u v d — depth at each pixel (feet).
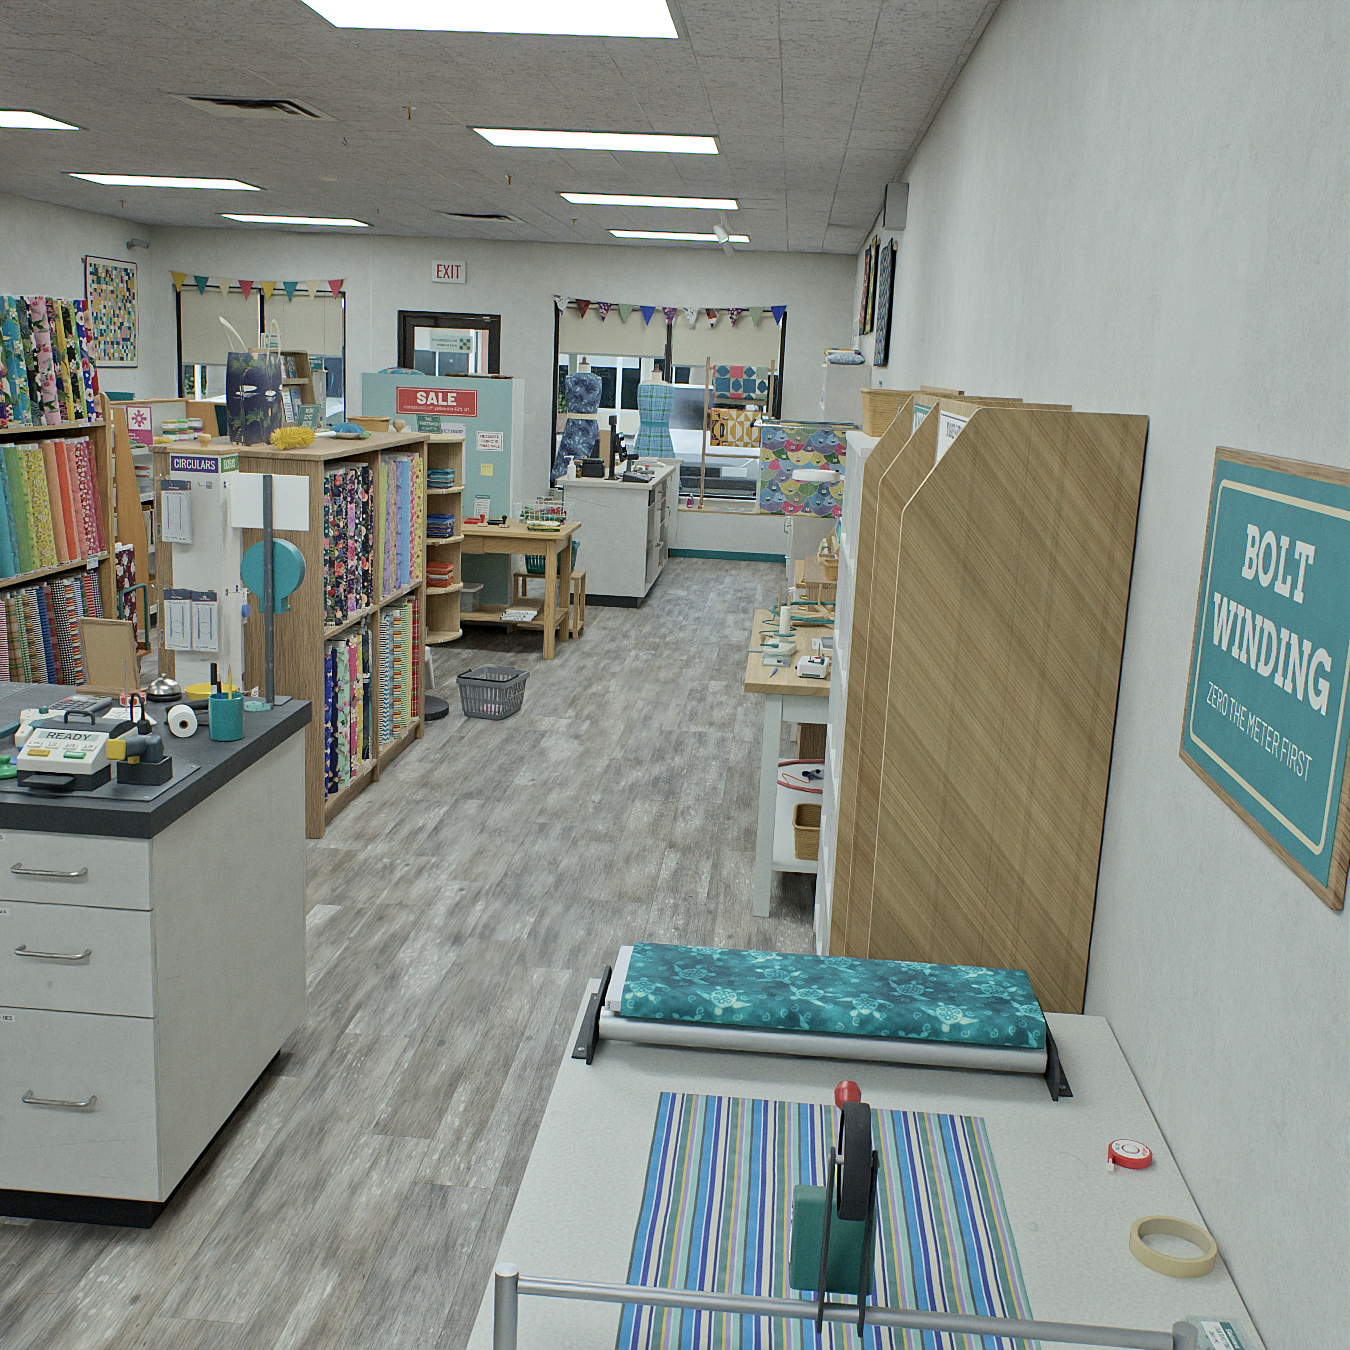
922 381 19.898
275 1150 11.108
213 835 10.328
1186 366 6.610
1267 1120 4.996
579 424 45.868
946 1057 6.565
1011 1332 4.307
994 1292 5.065
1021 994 6.749
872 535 11.417
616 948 15.221
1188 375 6.567
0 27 17.335
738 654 30.998
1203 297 6.402
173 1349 8.868
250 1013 11.313
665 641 32.059
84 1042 9.582
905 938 7.847
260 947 11.449
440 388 31.021
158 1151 9.721
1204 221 6.461
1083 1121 6.274
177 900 9.760
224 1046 10.798
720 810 20.097
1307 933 4.737
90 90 21.536
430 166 28.515
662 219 36.937
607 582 36.012
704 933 15.732
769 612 20.119
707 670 29.233
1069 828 7.657
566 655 30.053
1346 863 4.423
